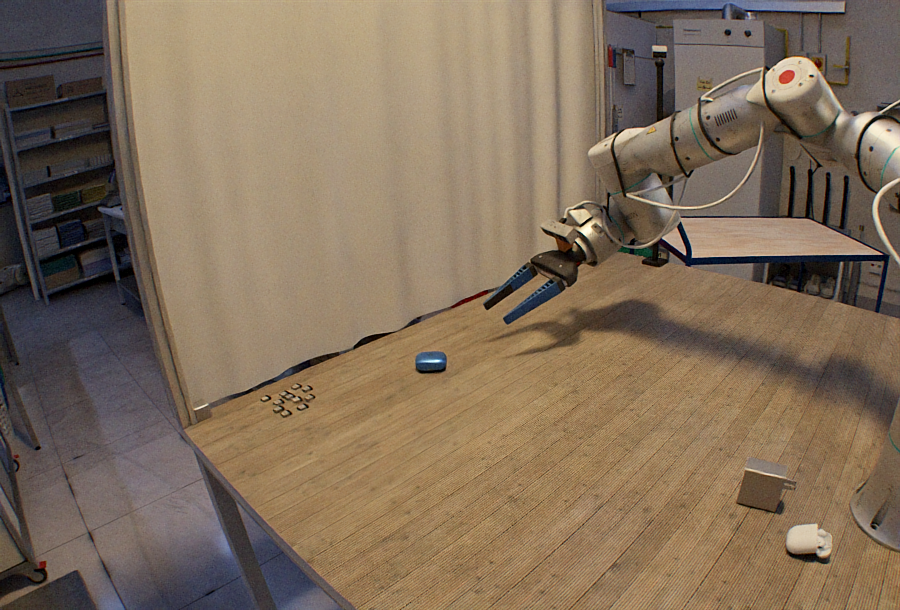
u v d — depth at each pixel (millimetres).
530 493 731
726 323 1197
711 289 1401
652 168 948
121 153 718
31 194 4254
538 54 1392
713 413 871
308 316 1113
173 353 862
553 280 1067
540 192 1542
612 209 1104
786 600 504
